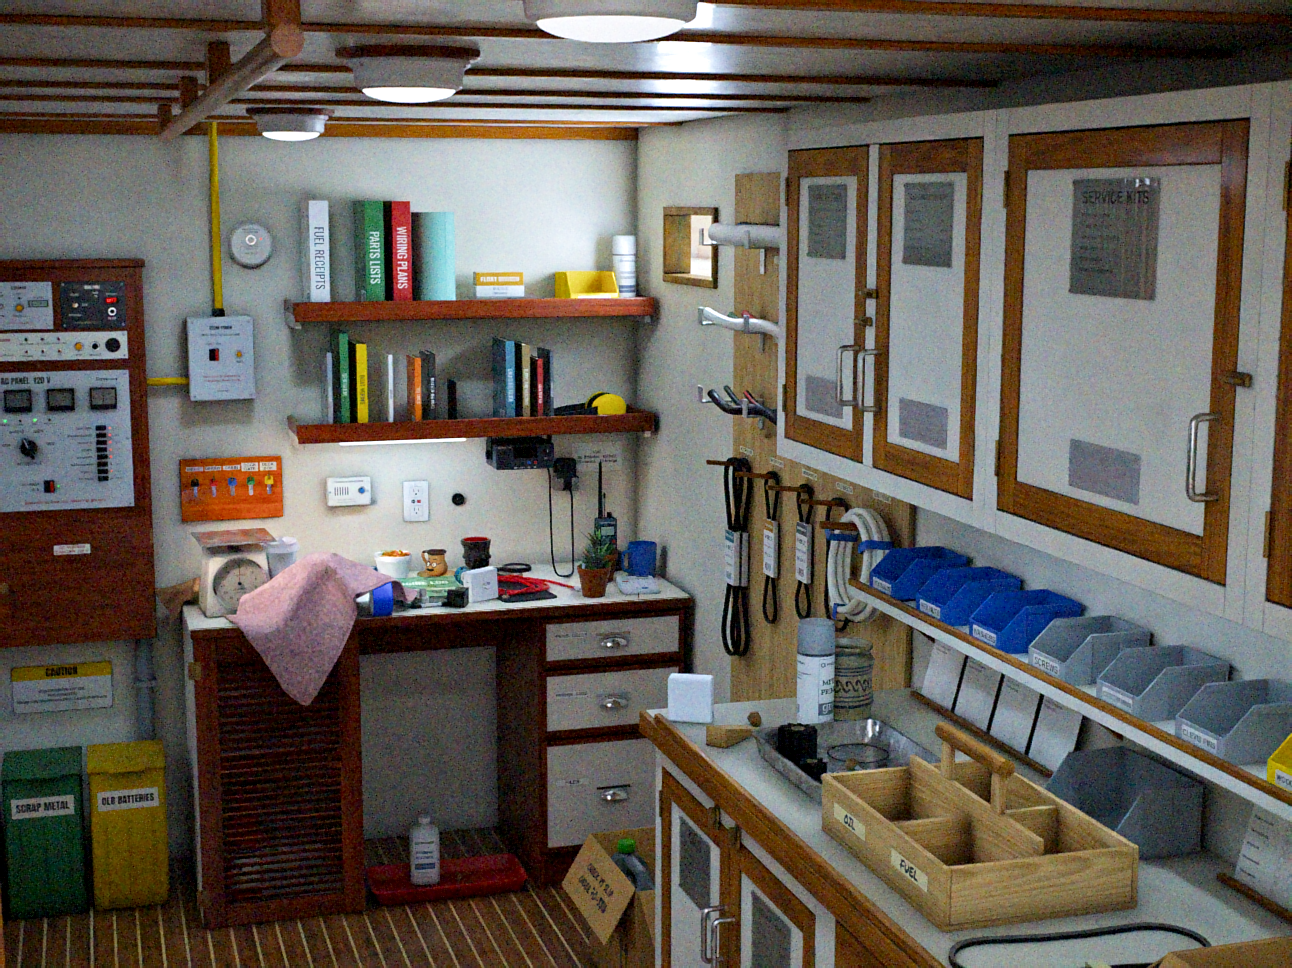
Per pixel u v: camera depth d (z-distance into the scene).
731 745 3.069
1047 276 2.340
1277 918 2.335
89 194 4.705
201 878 4.542
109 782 4.616
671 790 3.223
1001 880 2.300
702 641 4.752
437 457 5.083
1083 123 2.232
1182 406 2.063
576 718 4.759
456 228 5.001
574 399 5.175
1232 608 1.983
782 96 3.537
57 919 4.610
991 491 2.505
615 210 5.127
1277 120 1.870
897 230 2.766
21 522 4.671
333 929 4.549
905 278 2.747
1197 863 2.529
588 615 4.970
